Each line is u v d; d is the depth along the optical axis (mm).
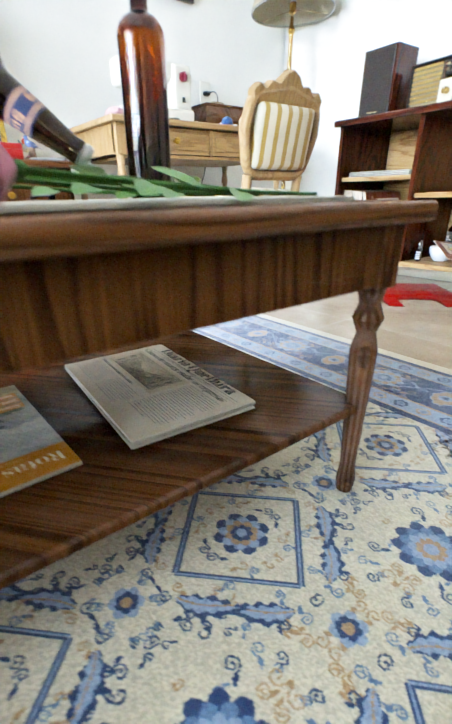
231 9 2350
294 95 1551
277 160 1627
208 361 756
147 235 278
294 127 1603
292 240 398
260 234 338
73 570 531
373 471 710
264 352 1246
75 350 301
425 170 1839
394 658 426
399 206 442
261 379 680
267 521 606
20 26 1812
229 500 649
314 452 765
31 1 1810
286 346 1292
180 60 2265
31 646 442
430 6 1976
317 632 451
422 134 1742
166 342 856
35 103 318
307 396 621
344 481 650
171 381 649
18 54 1836
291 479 694
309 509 627
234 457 481
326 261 438
